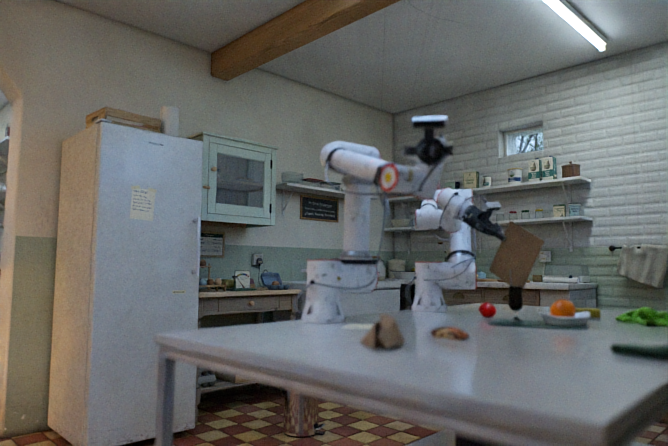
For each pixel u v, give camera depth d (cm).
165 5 319.7
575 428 63.2
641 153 372.4
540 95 430.0
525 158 435.7
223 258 388.2
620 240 378.3
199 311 317.8
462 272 213.1
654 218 363.4
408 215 520.6
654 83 369.0
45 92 307.9
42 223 302.6
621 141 382.3
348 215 183.0
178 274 289.2
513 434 70.4
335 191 445.8
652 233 363.7
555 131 418.7
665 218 358.5
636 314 176.3
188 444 276.3
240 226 399.4
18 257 292.8
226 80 399.2
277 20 332.2
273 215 378.9
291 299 371.2
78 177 283.7
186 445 274.8
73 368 269.4
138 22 342.3
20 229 294.4
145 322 274.2
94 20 330.8
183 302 290.4
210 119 387.3
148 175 280.2
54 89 311.5
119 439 261.0
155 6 321.0
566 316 163.7
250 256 405.6
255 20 338.7
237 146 360.1
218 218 345.9
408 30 351.5
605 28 345.9
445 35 358.7
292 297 370.8
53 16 313.4
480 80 444.4
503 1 312.1
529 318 189.7
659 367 96.4
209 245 379.5
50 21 312.1
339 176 481.9
